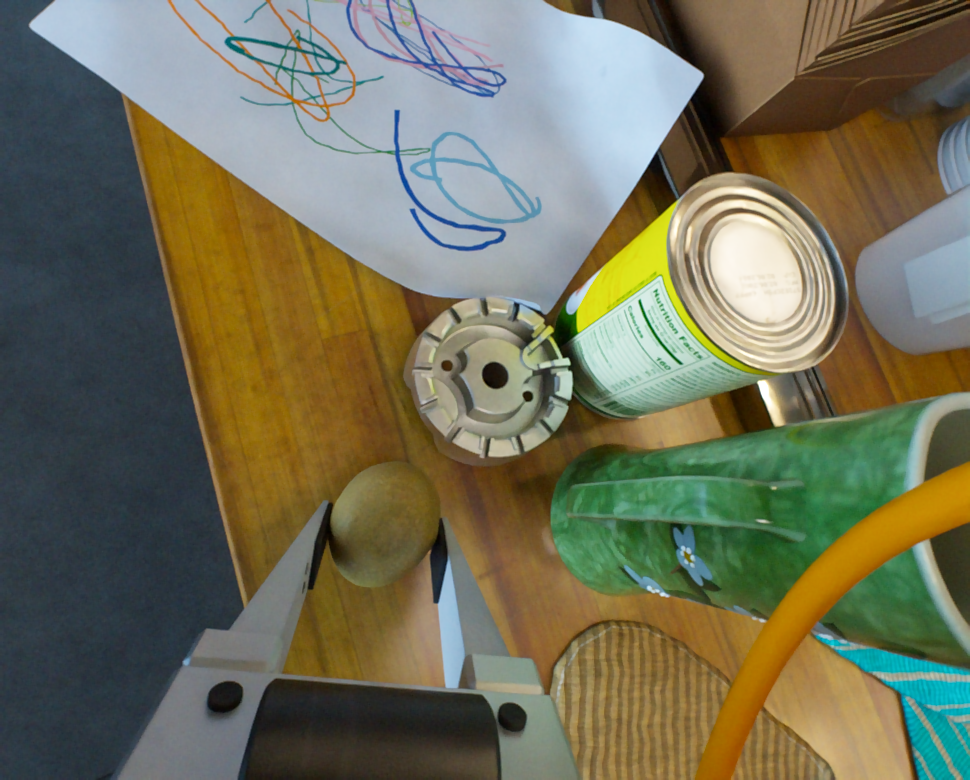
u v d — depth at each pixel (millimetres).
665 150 293
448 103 285
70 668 1013
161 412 1164
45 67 1271
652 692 233
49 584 1035
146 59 244
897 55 277
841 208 354
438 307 256
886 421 115
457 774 80
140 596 1072
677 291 172
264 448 219
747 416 283
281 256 241
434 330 221
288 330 234
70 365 1136
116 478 1110
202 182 239
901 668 273
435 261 260
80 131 1259
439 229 265
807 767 246
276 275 238
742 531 139
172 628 1074
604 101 304
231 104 251
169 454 1149
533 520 244
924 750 267
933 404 110
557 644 233
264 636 120
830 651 270
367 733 82
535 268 276
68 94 1271
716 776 73
